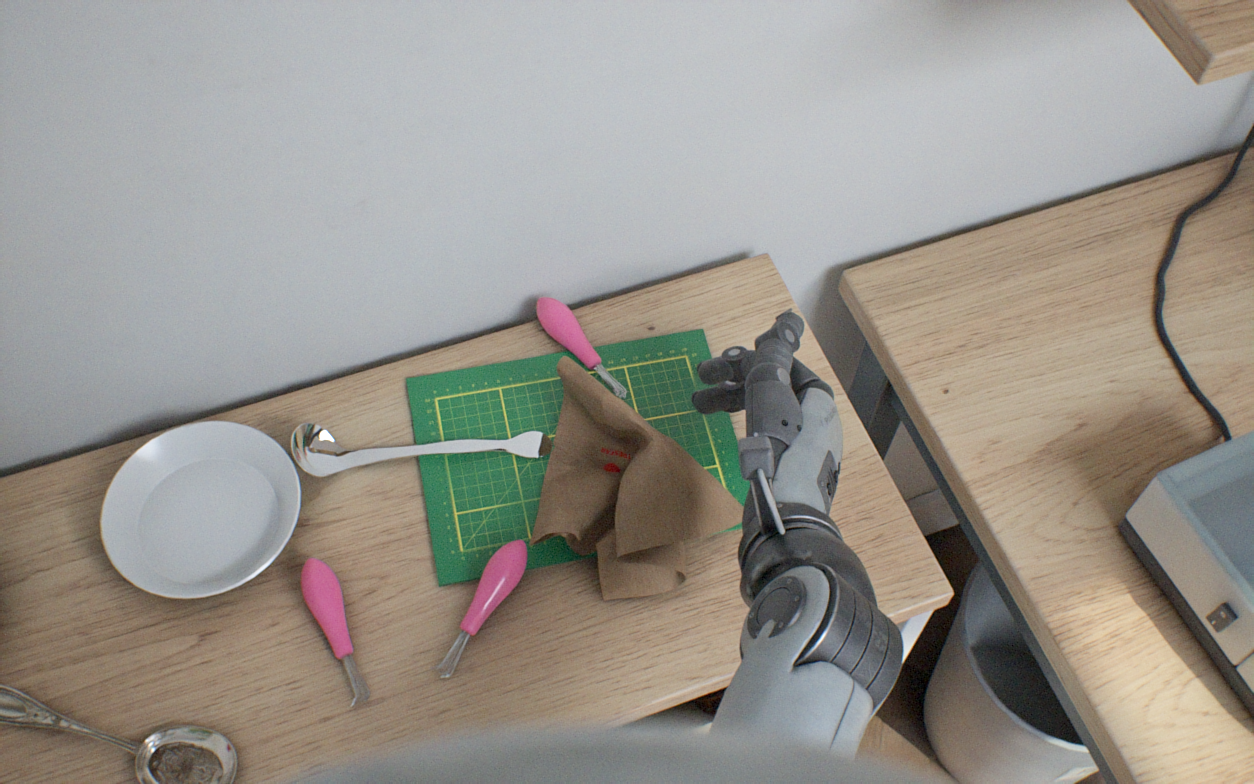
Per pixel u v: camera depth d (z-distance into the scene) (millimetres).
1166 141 1236
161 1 713
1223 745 951
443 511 960
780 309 1071
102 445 1013
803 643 687
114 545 918
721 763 74
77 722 863
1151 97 1163
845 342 1326
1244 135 1282
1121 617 1001
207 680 891
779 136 1011
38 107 739
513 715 885
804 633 689
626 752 74
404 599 927
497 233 981
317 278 947
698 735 78
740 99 958
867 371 1256
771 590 725
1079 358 1127
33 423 961
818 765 76
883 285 1162
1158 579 1007
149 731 871
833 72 972
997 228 1201
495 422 1001
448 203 933
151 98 763
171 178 818
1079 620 999
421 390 1014
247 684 890
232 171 832
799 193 1083
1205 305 1162
